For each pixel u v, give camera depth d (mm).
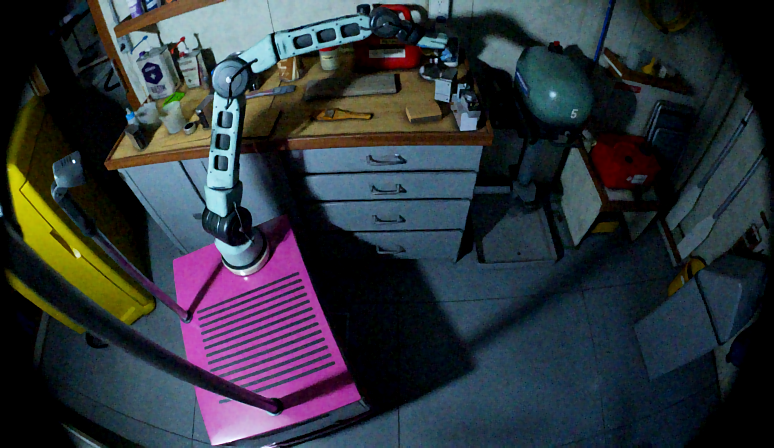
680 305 1158
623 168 1481
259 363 974
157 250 1959
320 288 1634
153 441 1233
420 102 1200
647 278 1718
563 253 1868
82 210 571
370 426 1379
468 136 1075
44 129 1052
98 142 2136
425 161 1230
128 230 1929
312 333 1037
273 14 1273
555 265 1826
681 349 1116
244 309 1084
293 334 1035
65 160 495
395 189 1350
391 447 1315
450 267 1855
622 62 1315
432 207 1441
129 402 1346
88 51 2113
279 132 1132
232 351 996
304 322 1061
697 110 1507
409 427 1371
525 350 1556
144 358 373
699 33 1080
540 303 1699
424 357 1573
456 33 1243
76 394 1293
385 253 1657
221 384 581
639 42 1253
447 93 1163
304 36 779
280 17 1289
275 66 1421
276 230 1272
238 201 1011
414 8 1280
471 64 1500
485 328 1642
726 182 1333
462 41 1403
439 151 1190
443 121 1134
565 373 1459
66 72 1971
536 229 1929
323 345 1016
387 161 1229
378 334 1650
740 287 773
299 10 1271
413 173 1288
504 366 1518
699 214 1628
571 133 1164
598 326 1585
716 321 899
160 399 1389
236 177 965
